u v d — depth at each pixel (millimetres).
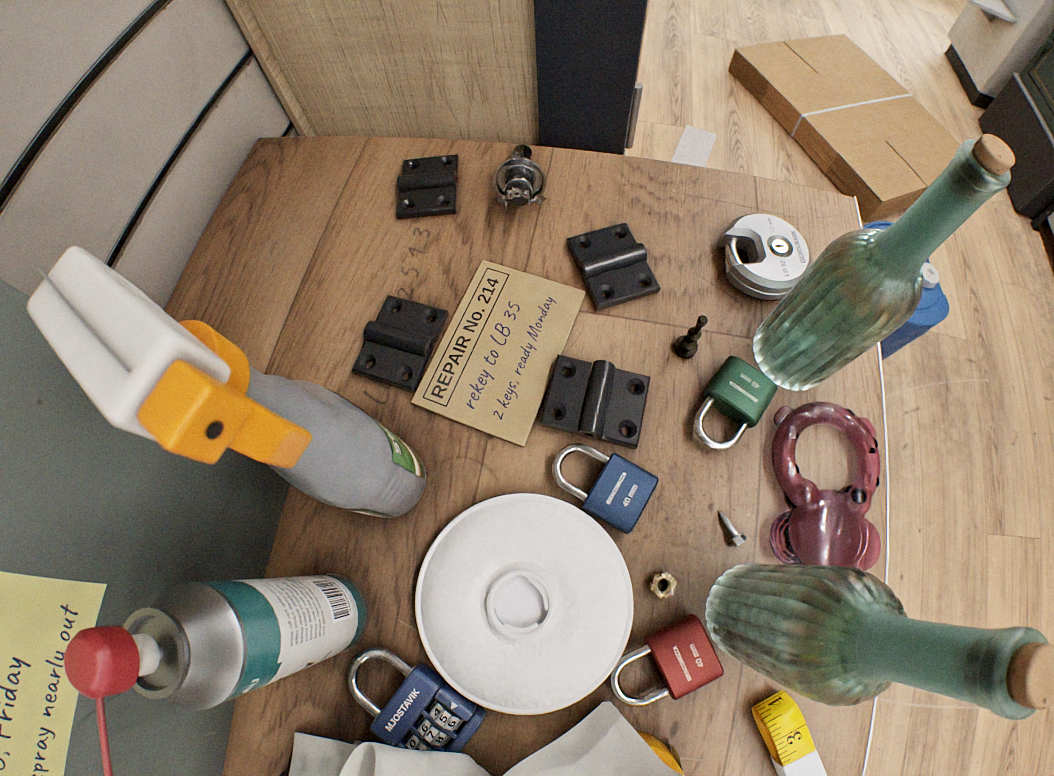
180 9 290
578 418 293
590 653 235
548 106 409
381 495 229
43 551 127
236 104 389
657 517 278
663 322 323
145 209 323
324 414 190
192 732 206
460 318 330
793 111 1443
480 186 378
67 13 202
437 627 247
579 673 233
